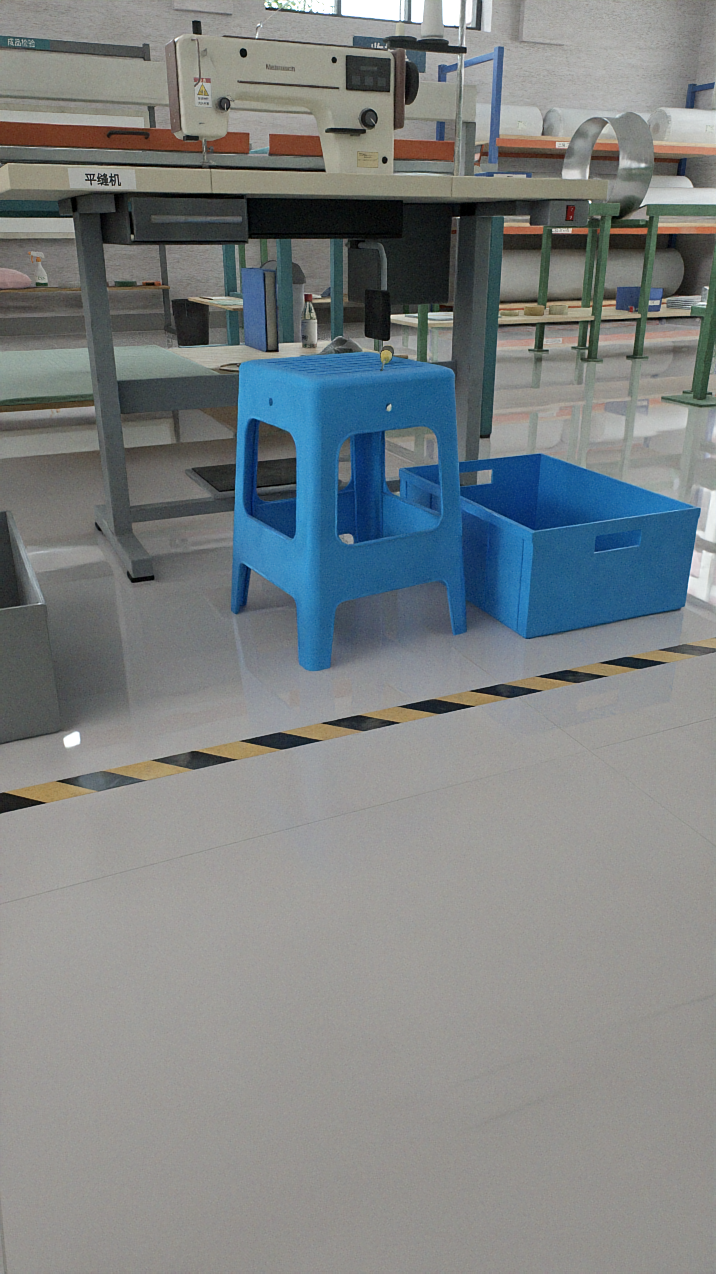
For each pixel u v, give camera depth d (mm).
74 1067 789
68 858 1052
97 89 1981
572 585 1610
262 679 1473
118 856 1055
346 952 914
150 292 6643
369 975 886
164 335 6421
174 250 6607
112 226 1720
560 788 1184
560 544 1565
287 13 6351
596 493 1921
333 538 1445
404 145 2753
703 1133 732
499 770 1224
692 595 1815
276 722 1344
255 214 1846
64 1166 706
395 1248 649
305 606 1474
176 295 6725
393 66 1894
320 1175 699
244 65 1779
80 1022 834
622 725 1336
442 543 1561
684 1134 731
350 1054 801
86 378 2972
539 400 3931
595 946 922
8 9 5705
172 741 1293
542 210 1925
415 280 2179
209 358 3590
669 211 4958
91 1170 703
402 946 922
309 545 1436
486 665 1521
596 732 1317
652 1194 685
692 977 884
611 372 4718
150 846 1072
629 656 1552
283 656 1553
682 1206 677
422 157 2796
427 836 1090
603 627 1668
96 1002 855
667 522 1649
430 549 1551
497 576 1663
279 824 1112
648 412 3666
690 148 7031
